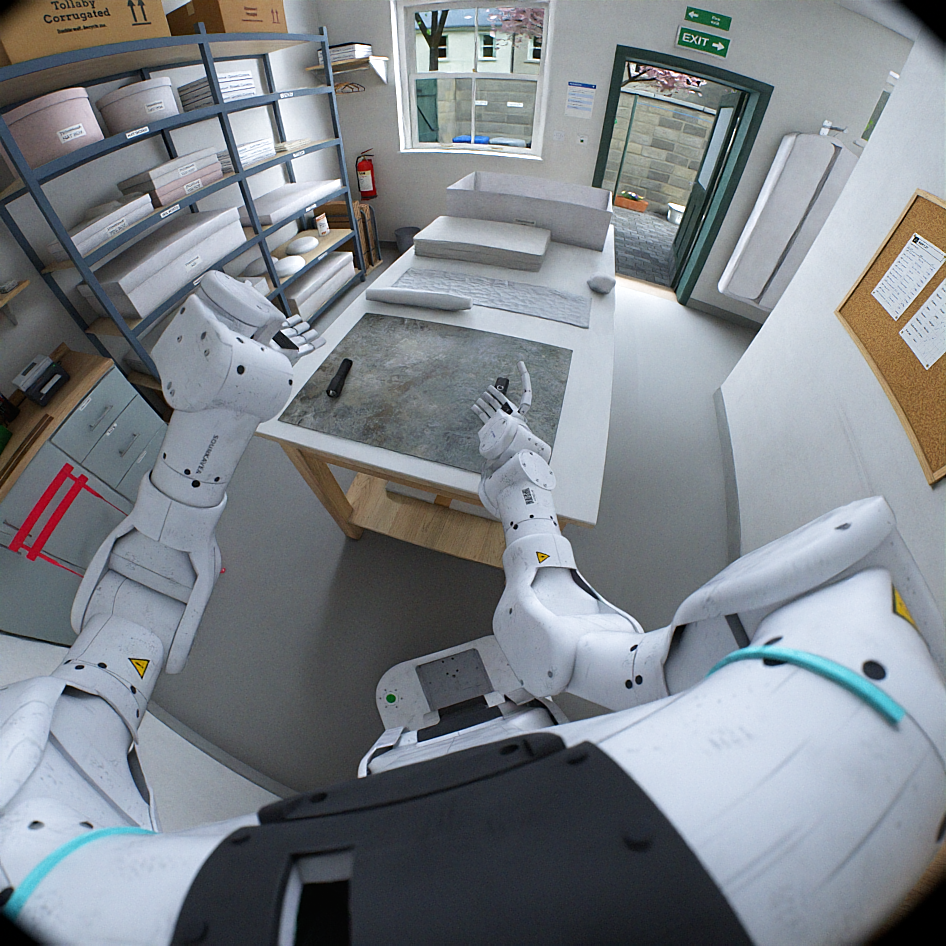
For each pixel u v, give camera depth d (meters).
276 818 0.070
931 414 0.556
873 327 0.799
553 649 0.300
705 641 0.179
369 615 1.459
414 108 2.136
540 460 0.562
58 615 1.026
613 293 1.264
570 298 1.219
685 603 0.195
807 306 1.219
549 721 0.298
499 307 1.171
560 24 1.270
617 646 0.270
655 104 3.181
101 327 1.241
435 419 0.892
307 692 1.258
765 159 1.544
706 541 1.617
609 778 0.061
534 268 1.320
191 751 0.944
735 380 1.921
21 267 0.840
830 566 0.105
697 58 1.176
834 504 0.939
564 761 0.076
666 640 0.212
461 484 0.795
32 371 0.927
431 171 2.547
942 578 0.445
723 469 1.860
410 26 1.526
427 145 2.424
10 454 0.853
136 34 0.502
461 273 1.314
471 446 0.847
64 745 0.100
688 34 1.046
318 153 2.317
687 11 0.933
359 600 1.495
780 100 1.155
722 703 0.074
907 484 0.628
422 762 0.118
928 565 0.498
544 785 0.067
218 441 0.274
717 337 2.609
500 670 1.014
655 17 1.043
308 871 0.051
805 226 1.606
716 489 1.786
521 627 0.355
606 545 1.629
